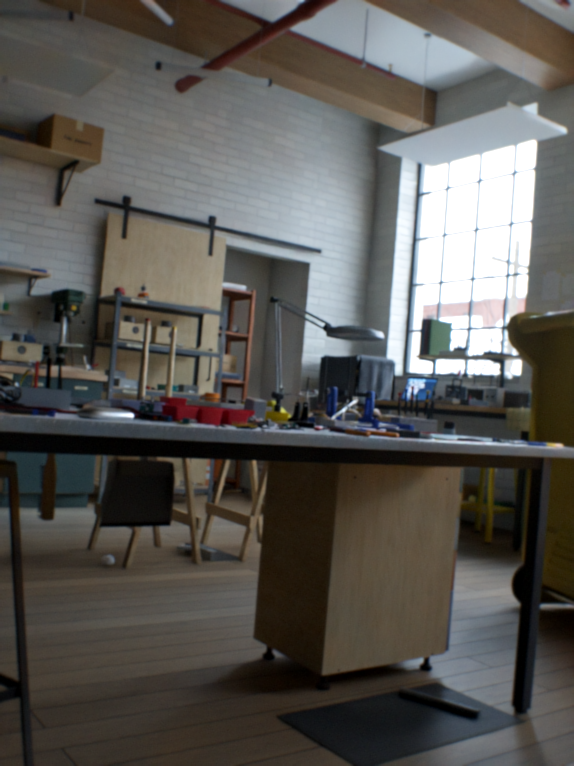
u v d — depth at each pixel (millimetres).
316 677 2314
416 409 2543
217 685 2180
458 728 1996
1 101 5464
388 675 2382
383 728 1964
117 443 1435
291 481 2374
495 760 1826
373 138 7463
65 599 2928
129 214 6048
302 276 7146
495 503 5614
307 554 2278
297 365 7089
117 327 5473
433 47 6069
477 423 6215
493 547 4987
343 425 2079
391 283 7191
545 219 5840
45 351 5611
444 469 2438
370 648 2278
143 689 2101
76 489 5132
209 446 1546
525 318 3343
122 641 2494
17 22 5510
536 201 5922
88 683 2106
